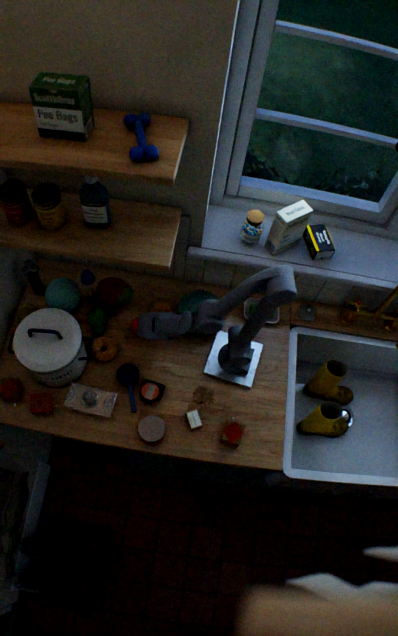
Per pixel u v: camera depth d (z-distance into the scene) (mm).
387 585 391
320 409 1407
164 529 1898
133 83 856
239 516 1956
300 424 1509
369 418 1582
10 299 1336
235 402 1315
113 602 1708
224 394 1325
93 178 979
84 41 772
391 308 1481
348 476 1235
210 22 715
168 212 1181
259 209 1418
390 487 1264
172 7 695
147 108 912
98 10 710
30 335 1162
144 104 903
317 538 1927
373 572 1853
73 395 1244
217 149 1217
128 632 1646
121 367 1306
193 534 1897
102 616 1670
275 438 1269
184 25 726
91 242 1109
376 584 411
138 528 1889
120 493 1962
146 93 876
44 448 1913
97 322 1339
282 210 1225
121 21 729
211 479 1859
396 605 131
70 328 1200
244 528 1929
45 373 1152
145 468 1793
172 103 893
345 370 1420
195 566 1824
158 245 1122
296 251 1371
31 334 1163
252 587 1792
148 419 1206
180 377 1340
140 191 1157
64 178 1142
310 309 1473
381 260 1391
